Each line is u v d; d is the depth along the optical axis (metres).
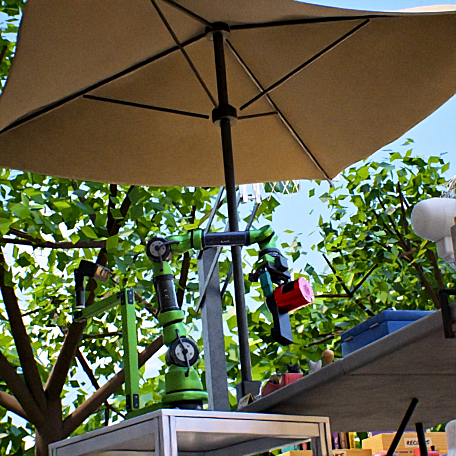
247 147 5.564
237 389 4.420
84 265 3.834
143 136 5.294
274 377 3.445
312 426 3.271
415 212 2.810
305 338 14.899
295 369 3.515
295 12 4.355
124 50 4.712
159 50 4.923
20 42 4.179
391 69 4.830
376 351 2.765
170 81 5.089
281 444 3.399
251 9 4.426
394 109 5.044
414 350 2.708
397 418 3.670
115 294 3.659
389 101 5.005
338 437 5.656
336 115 5.280
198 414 3.042
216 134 5.418
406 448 5.712
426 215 2.774
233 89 5.250
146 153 5.365
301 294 3.268
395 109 5.041
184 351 3.368
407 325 2.649
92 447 3.207
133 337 3.579
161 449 2.955
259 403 3.376
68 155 5.292
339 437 5.646
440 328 2.524
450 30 4.570
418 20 4.595
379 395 3.245
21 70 4.370
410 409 3.328
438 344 2.666
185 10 4.577
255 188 7.421
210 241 3.474
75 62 4.568
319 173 5.923
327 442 3.286
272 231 3.466
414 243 14.617
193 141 5.397
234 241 3.472
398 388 3.165
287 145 5.680
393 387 3.144
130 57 4.829
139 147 5.333
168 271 3.458
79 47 4.449
